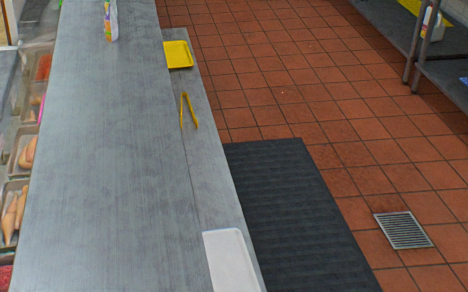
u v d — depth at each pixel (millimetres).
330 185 2813
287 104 3453
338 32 4350
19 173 1861
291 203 2694
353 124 3270
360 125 3262
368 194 2761
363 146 3090
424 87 3634
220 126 3250
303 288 2284
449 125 3271
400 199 2735
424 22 3720
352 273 2351
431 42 3717
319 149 3064
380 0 4352
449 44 3692
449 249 2479
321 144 3102
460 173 2908
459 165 2963
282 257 2415
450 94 3157
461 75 3341
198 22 4530
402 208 2683
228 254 1496
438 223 2607
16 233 1687
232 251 1505
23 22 2682
